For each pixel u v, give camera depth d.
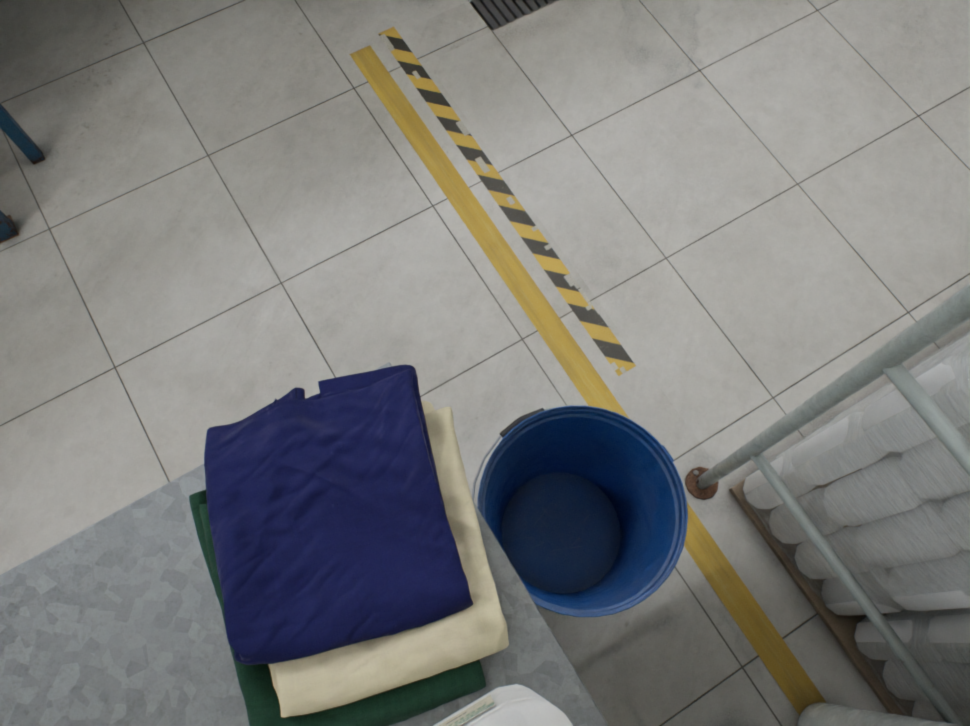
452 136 1.899
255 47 1.981
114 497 1.572
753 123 1.935
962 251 1.820
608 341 1.718
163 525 0.772
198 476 0.790
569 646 1.493
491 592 0.728
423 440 0.761
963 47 2.036
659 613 1.518
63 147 1.861
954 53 2.029
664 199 1.851
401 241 1.794
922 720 1.122
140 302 1.724
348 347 1.698
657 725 1.447
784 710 1.462
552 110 1.934
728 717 1.455
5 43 1.966
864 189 1.874
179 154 1.862
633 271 1.781
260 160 1.862
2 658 0.725
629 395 1.675
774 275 1.786
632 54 2.002
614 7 2.056
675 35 2.027
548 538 1.558
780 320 1.746
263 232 1.793
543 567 1.538
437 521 0.738
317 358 1.687
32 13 2.002
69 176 1.833
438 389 1.669
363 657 0.707
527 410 1.657
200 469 0.792
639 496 1.453
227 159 1.861
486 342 1.710
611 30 2.028
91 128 1.882
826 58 2.013
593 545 1.555
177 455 1.605
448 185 1.848
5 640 0.731
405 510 0.753
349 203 1.826
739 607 1.524
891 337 1.738
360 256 1.777
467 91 1.948
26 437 1.611
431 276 1.764
